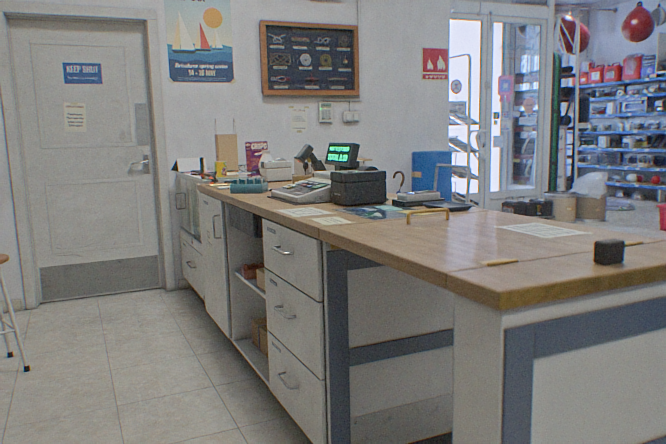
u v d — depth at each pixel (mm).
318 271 1859
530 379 1123
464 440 1227
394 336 1988
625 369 1246
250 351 2938
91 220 4376
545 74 7316
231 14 4482
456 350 1224
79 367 3096
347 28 4822
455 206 2180
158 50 4301
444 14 5263
